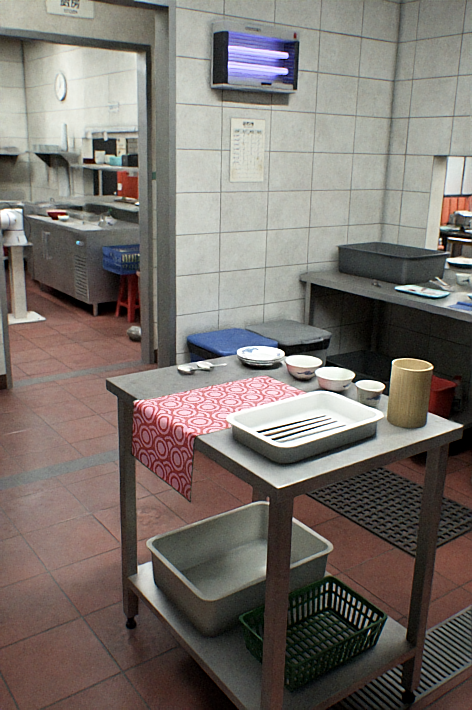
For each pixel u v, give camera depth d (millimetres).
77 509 2912
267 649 1522
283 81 3376
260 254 3592
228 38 3054
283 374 2048
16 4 3816
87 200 7010
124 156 6429
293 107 3482
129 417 1988
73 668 2022
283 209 3607
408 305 3171
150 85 4395
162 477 1737
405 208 3915
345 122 3710
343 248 3762
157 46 3079
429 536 1761
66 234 6329
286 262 3710
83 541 2676
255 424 1632
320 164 3680
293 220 3666
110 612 2270
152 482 3164
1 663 2035
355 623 1945
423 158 3762
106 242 6110
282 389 1916
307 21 3403
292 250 3714
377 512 2927
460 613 2307
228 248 3462
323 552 2040
